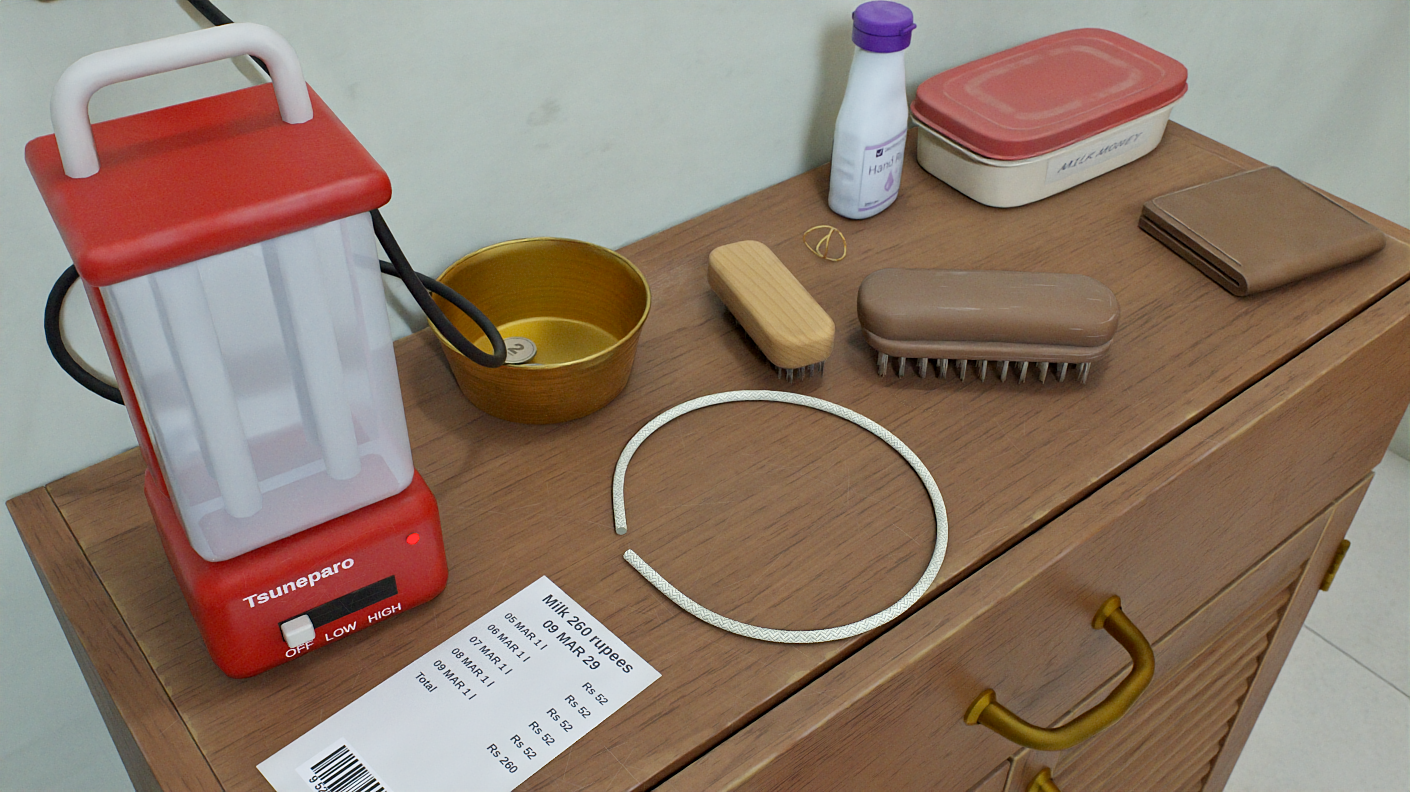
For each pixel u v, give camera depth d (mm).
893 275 676
